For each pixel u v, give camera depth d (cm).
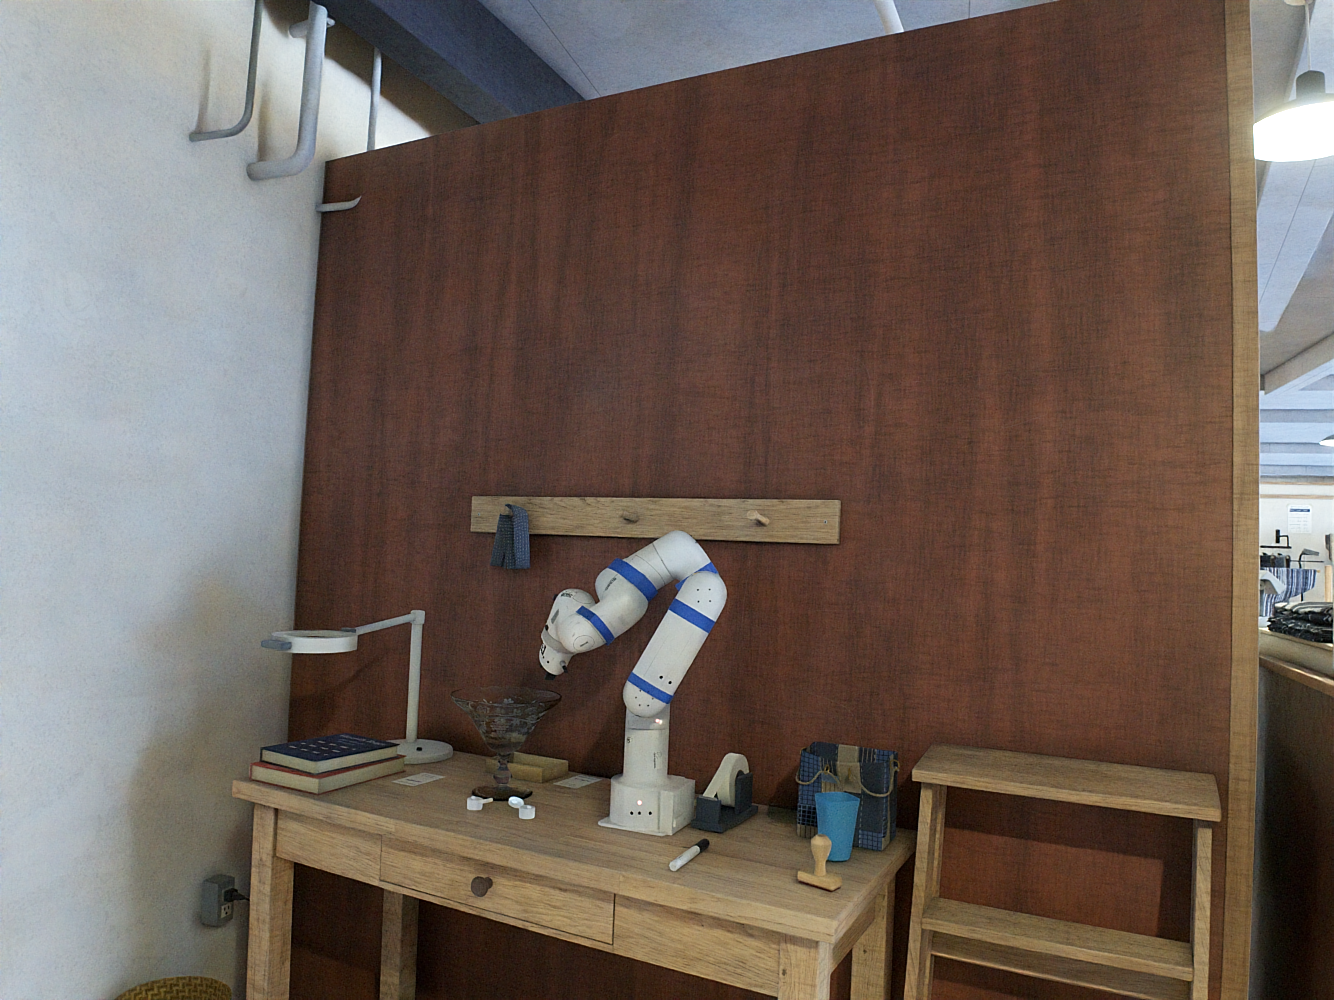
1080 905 157.1
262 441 237.9
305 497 252.3
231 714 228.9
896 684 174.8
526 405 219.6
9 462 171.4
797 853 153.9
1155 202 159.6
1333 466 1271.1
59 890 182.3
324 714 243.3
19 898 173.7
